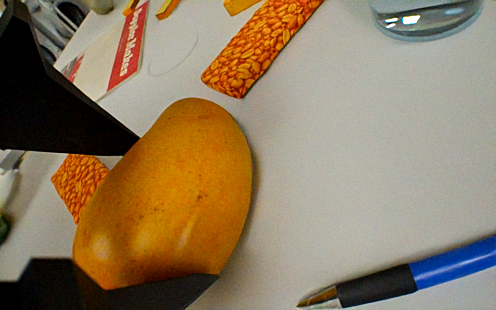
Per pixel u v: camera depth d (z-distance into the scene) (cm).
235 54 20.9
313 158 14.7
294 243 12.9
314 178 14.1
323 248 12.1
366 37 17.4
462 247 9.1
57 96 11.6
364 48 17.0
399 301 9.8
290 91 18.1
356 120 14.7
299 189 14.2
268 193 14.9
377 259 10.9
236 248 14.2
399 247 10.7
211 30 28.1
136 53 33.9
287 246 13.0
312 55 18.9
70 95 11.8
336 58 17.7
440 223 10.4
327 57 18.1
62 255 21.0
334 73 17.1
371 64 16.1
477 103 12.0
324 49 18.7
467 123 11.8
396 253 10.7
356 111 15.0
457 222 10.1
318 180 13.9
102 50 42.0
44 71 10.8
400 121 13.4
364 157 13.4
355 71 16.4
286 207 14.0
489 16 13.8
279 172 15.3
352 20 18.8
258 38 20.5
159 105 25.3
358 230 11.8
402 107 13.8
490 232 9.4
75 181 22.8
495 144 10.7
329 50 18.4
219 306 13.0
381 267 10.7
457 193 10.6
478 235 9.5
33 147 12.3
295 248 12.7
